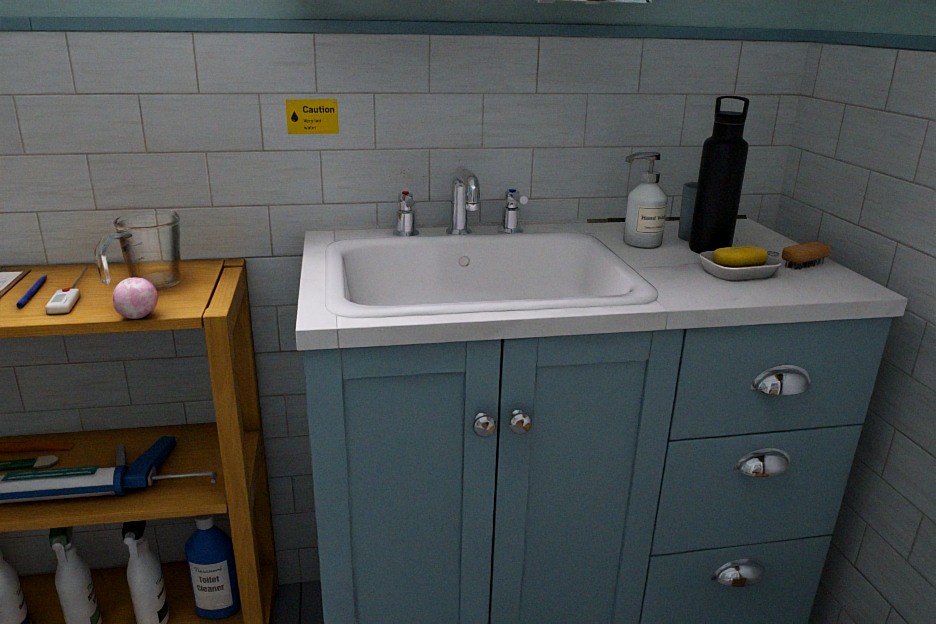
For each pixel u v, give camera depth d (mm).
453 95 1304
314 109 1269
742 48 1361
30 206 1251
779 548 1259
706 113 1399
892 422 1215
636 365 1068
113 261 1313
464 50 1277
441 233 1351
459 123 1325
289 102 1257
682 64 1354
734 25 1350
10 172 1224
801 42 1376
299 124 1275
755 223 1461
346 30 1228
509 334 989
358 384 1001
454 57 1278
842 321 1093
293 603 1610
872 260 1244
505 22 1270
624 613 1255
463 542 1131
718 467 1162
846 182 1298
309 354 962
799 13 1362
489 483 1095
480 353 1006
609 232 1379
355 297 1256
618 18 1309
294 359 1450
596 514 1166
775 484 1199
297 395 1482
